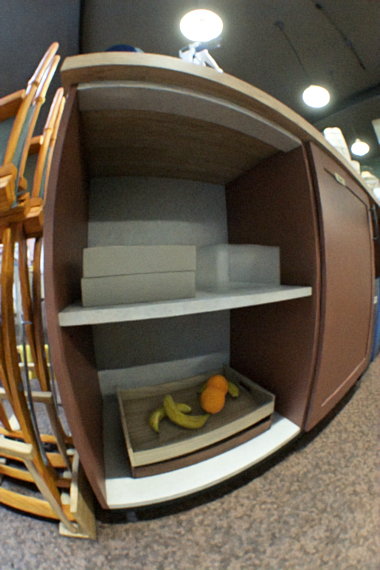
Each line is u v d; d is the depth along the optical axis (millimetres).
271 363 653
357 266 573
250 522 306
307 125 400
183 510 374
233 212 831
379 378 696
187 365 846
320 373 473
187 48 356
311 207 459
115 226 713
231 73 1934
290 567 128
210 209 853
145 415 565
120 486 345
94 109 305
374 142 2176
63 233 315
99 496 275
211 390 569
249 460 427
